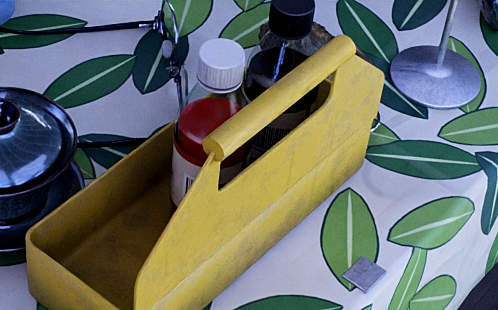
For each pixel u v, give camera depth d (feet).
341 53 2.517
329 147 2.767
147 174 2.827
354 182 2.989
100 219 2.759
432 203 2.964
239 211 2.552
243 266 2.717
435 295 3.088
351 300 2.738
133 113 3.081
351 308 2.726
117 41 3.261
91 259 2.729
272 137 2.819
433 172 3.036
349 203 2.940
